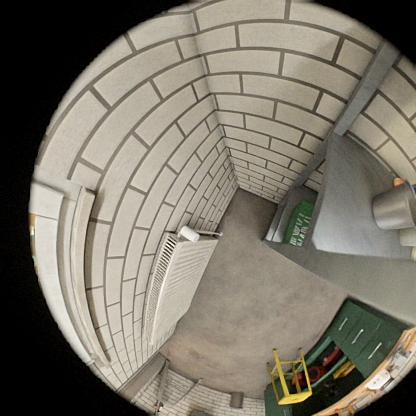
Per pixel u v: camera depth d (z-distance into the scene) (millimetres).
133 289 280
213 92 265
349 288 60
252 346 804
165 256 396
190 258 562
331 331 698
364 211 183
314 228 181
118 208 190
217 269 1009
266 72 159
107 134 83
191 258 575
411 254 143
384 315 367
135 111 113
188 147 358
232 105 313
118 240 207
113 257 189
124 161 161
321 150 318
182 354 721
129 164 180
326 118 225
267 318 891
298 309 899
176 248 397
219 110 351
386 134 130
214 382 554
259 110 305
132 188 219
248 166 712
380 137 153
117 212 189
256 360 737
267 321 883
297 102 223
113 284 179
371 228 175
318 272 112
